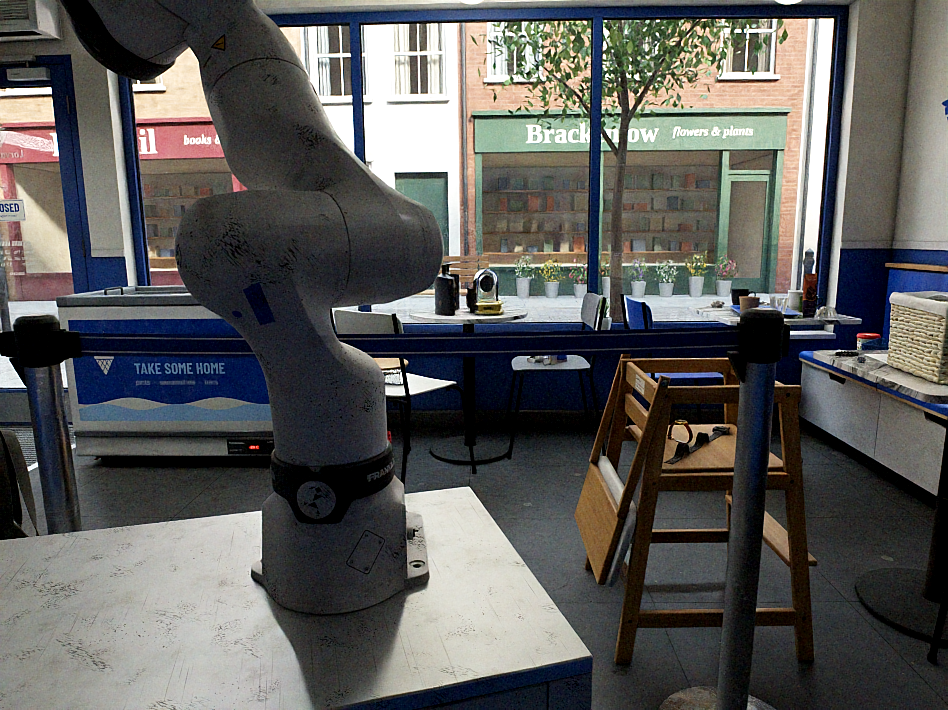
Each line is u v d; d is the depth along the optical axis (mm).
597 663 1677
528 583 642
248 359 3028
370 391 594
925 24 3242
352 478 587
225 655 533
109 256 3668
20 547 723
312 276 540
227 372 3042
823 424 3354
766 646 1732
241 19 628
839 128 3541
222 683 499
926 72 3245
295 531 598
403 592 628
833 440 3346
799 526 1631
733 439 1858
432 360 3741
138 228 3745
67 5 591
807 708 1498
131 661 525
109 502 2744
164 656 532
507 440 3537
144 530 766
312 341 551
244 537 747
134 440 3118
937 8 3148
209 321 2999
